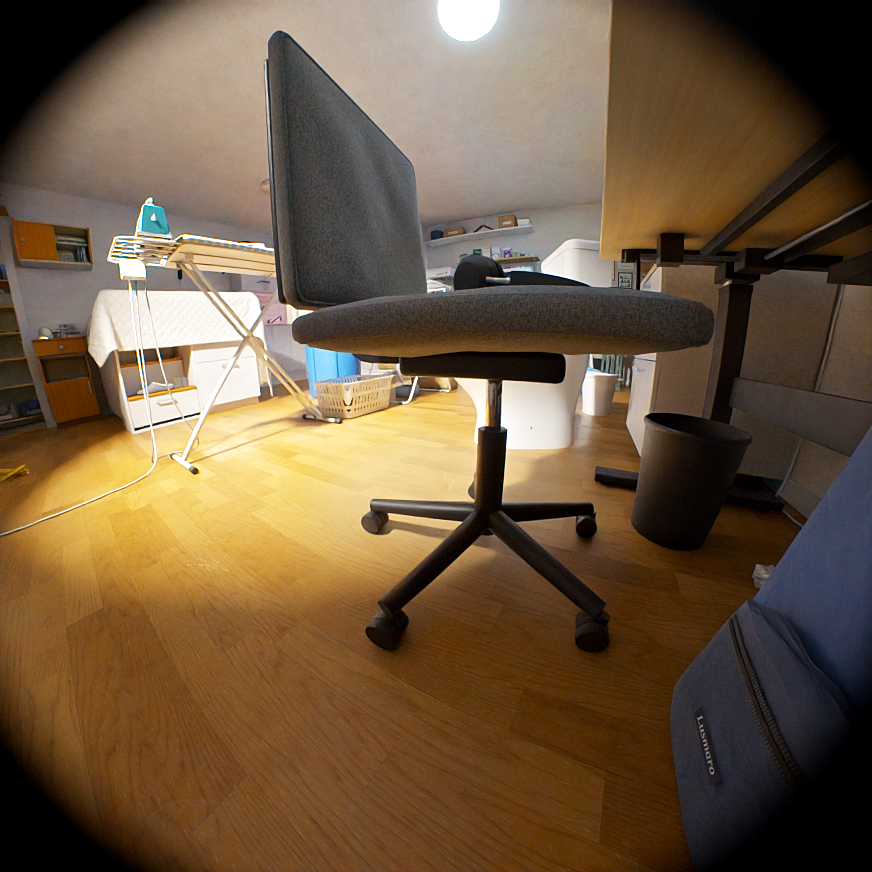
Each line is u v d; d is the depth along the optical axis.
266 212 3.175
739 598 0.371
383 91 1.497
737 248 0.480
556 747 0.234
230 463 1.085
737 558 0.463
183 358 2.002
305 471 1.011
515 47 1.131
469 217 3.856
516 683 0.320
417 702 0.300
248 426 1.674
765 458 0.670
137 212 2.315
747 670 0.141
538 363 0.354
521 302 0.214
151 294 1.511
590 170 2.337
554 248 3.479
